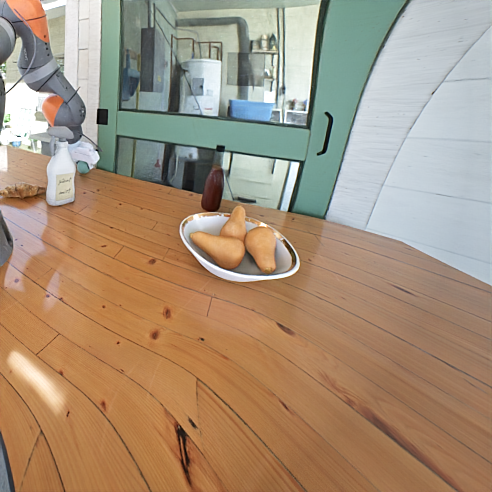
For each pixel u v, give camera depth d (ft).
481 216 1.497
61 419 0.576
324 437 0.608
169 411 0.594
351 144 1.637
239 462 0.544
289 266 0.964
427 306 1.018
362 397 0.693
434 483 0.613
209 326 0.879
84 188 2.799
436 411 0.719
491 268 1.524
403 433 0.660
